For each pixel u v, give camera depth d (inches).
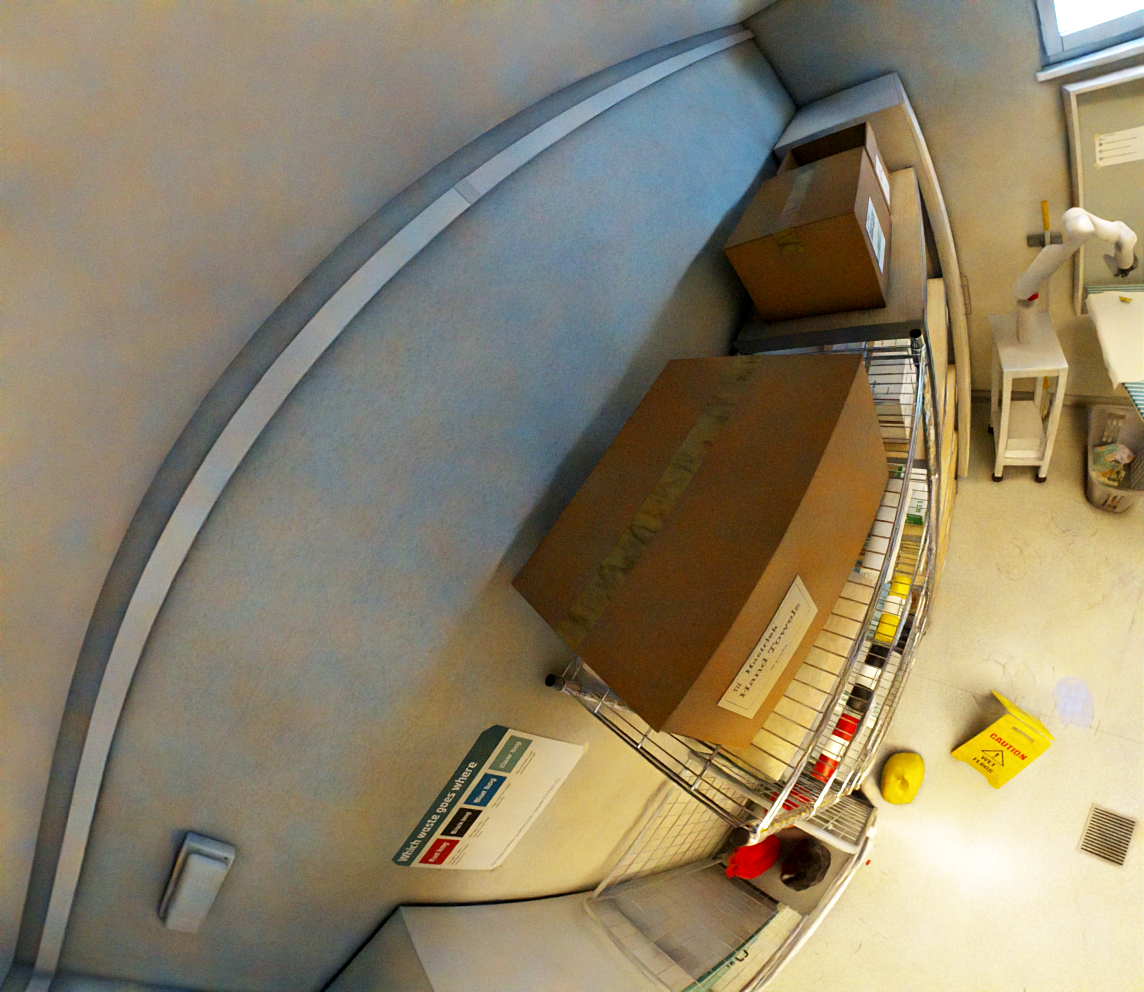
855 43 29.68
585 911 28.55
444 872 23.92
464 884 25.13
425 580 21.90
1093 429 37.37
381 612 20.57
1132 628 22.18
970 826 28.90
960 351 43.50
